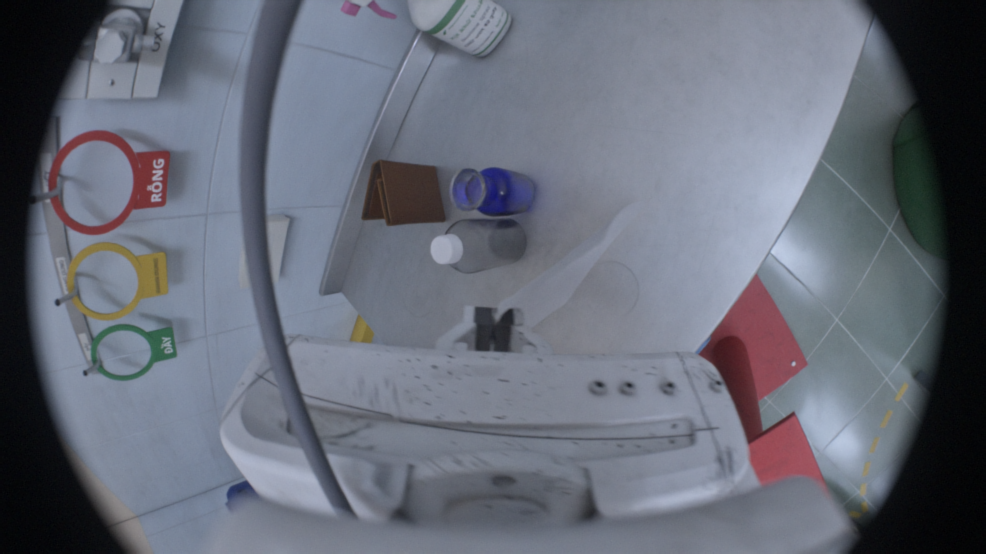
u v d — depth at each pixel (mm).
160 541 465
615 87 374
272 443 82
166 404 469
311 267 628
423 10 339
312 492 79
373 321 666
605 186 401
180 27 214
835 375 804
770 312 958
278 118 402
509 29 435
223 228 429
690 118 332
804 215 859
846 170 728
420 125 543
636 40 346
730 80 295
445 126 516
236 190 414
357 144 540
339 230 613
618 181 392
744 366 812
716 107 312
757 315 988
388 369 129
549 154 434
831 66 213
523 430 111
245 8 262
